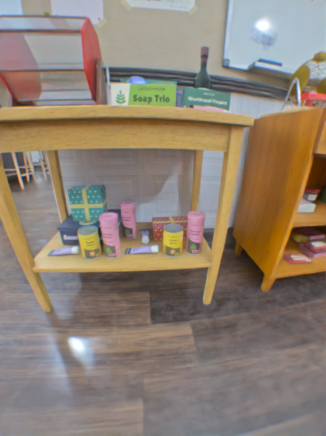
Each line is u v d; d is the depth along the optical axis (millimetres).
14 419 363
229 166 497
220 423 386
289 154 600
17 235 502
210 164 933
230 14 634
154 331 628
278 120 639
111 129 424
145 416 396
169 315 698
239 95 796
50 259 621
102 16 599
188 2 612
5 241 1126
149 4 601
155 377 484
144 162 885
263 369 503
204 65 622
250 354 549
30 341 547
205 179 965
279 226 674
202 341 596
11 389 417
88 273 901
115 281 863
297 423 378
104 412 398
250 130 839
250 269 979
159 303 754
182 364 521
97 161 850
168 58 696
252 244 874
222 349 568
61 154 809
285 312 704
